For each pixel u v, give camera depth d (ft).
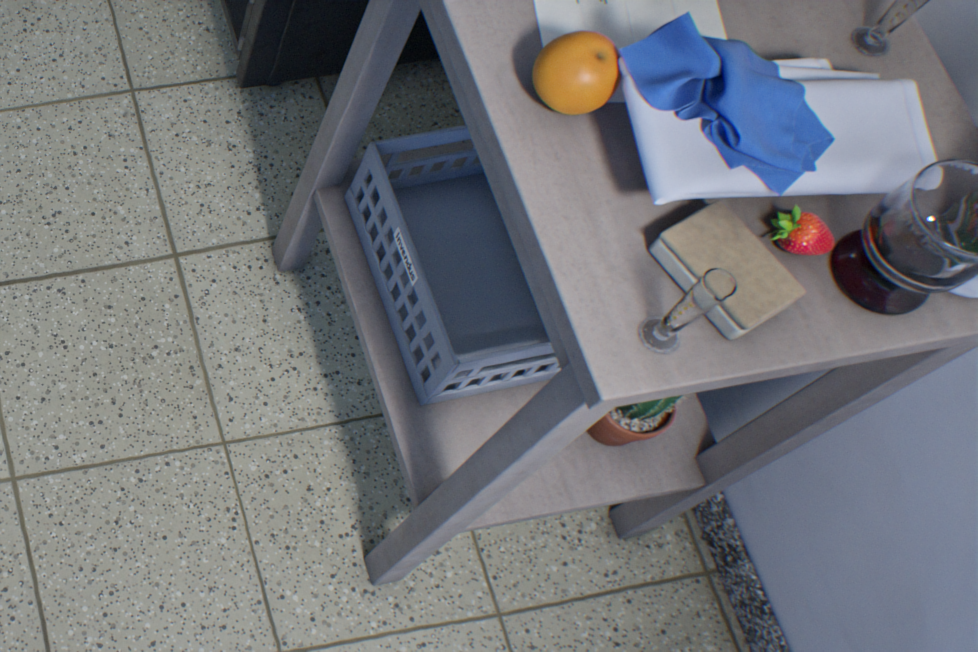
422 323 5.052
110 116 6.409
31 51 6.566
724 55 3.193
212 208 6.197
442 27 3.744
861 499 4.581
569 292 3.318
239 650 5.322
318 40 6.023
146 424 5.731
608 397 3.199
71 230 6.136
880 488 4.478
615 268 3.349
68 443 5.688
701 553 5.522
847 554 4.702
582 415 3.483
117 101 6.447
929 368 3.744
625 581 5.467
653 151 3.235
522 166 3.475
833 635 4.854
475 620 5.388
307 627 5.365
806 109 3.242
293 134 6.380
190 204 6.205
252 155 6.326
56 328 5.920
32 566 5.456
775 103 3.223
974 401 4.007
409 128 6.405
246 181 6.263
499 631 5.370
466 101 3.827
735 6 3.711
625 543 5.536
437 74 6.544
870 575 4.600
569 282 3.330
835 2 3.723
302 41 6.006
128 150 6.327
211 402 5.779
